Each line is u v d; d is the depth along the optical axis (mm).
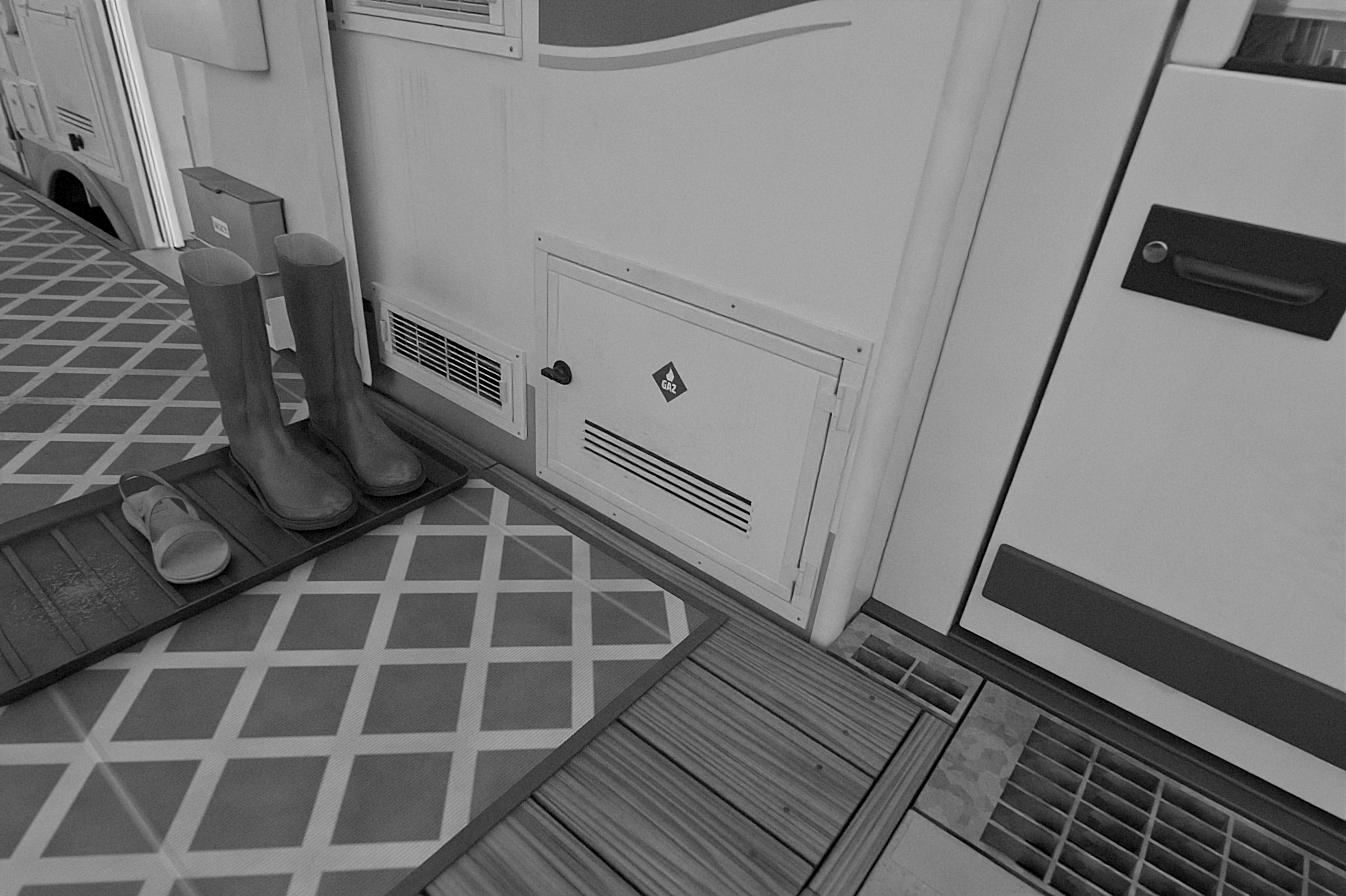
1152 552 900
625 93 985
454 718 921
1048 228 849
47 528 1142
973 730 976
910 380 928
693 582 1179
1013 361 925
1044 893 803
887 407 906
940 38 732
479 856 783
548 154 1107
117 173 2176
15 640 956
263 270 1501
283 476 1195
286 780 831
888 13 753
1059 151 815
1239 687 878
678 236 1014
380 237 1456
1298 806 911
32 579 1044
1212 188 742
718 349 1031
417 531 1220
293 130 1362
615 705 958
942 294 898
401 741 886
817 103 831
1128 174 781
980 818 868
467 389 1431
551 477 1376
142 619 1005
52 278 1988
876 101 791
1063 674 1028
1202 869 835
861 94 798
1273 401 773
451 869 769
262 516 1212
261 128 1439
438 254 1360
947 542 1071
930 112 762
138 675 933
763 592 1144
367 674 966
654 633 1072
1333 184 686
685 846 812
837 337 912
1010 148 844
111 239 2296
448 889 751
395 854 772
